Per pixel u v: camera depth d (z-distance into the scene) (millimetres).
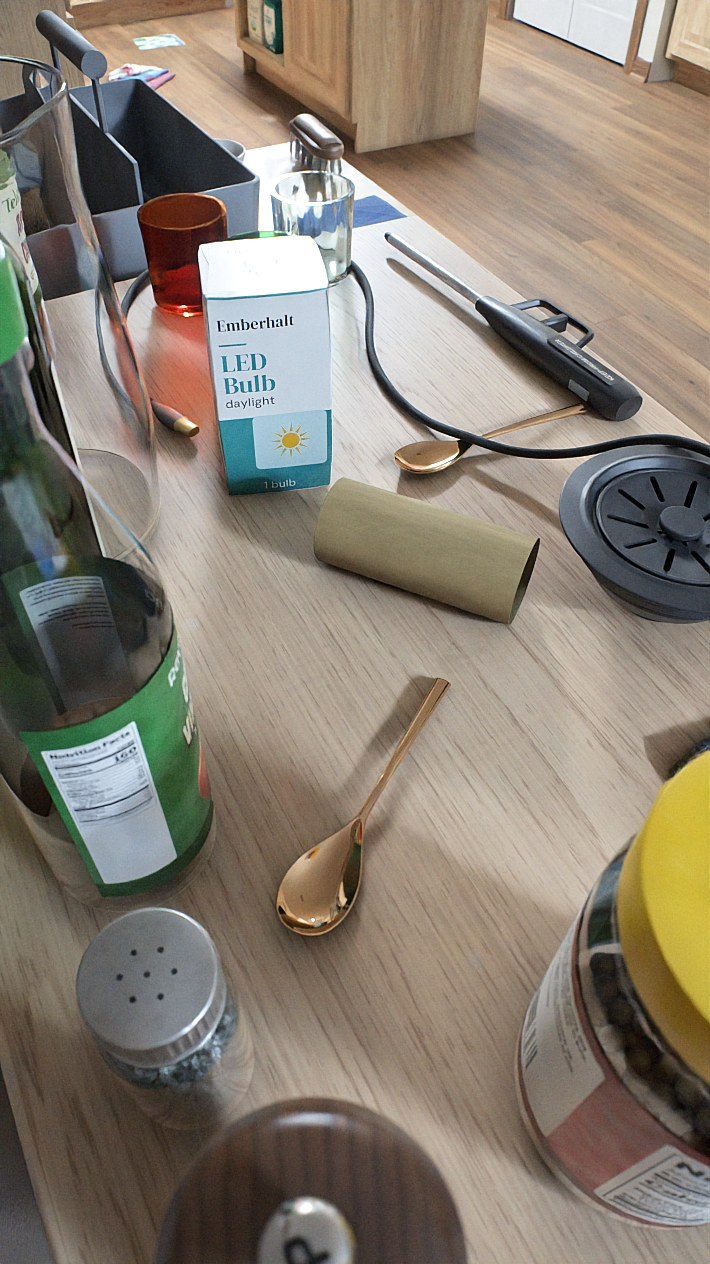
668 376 2131
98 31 4144
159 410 515
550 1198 261
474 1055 290
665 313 2336
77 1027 294
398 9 2770
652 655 405
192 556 446
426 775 362
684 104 3489
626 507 405
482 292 630
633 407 518
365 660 402
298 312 401
